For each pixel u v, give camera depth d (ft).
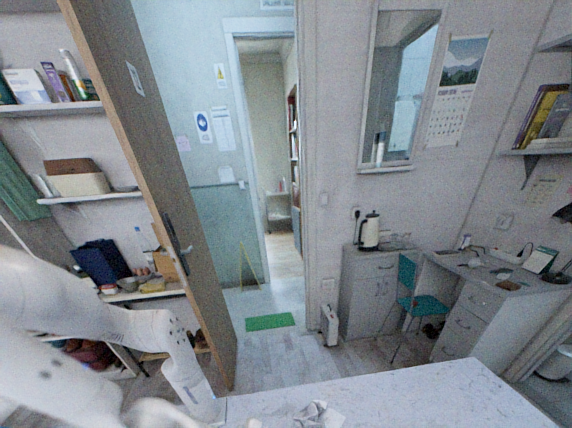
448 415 2.243
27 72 3.634
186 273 4.152
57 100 4.070
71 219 5.239
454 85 4.749
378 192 5.865
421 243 6.989
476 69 4.642
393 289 6.707
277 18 6.635
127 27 3.290
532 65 4.660
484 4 4.104
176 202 4.225
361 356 7.345
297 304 10.208
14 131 4.231
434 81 4.665
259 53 14.113
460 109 5.021
